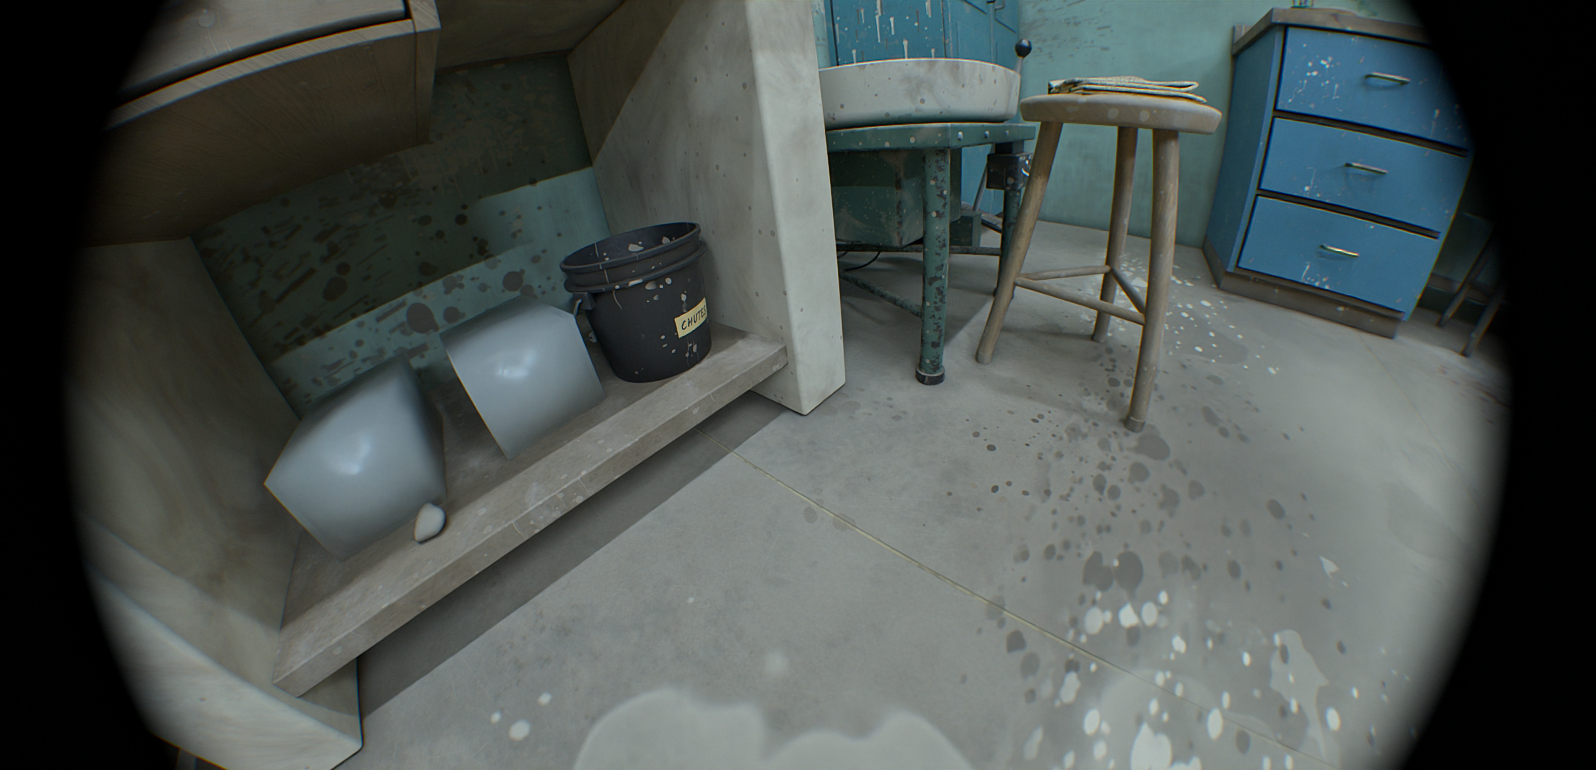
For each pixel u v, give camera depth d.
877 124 0.563
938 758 0.262
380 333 0.589
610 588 0.447
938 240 0.579
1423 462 0.293
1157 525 0.393
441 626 0.396
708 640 0.385
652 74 0.532
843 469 0.575
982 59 1.092
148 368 0.192
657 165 0.636
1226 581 0.308
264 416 0.394
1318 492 0.343
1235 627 0.267
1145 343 0.481
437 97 0.537
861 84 0.513
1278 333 0.669
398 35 0.184
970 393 0.678
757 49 0.402
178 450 0.208
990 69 0.509
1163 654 0.276
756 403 0.739
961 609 0.375
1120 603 0.333
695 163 0.568
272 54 0.130
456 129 0.583
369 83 0.229
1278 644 0.235
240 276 0.381
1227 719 0.208
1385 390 0.433
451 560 0.334
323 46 0.151
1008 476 0.512
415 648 0.367
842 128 0.590
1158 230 0.420
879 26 1.030
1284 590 0.272
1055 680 0.292
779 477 0.578
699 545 0.493
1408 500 0.267
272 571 0.280
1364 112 0.418
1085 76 1.225
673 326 0.548
